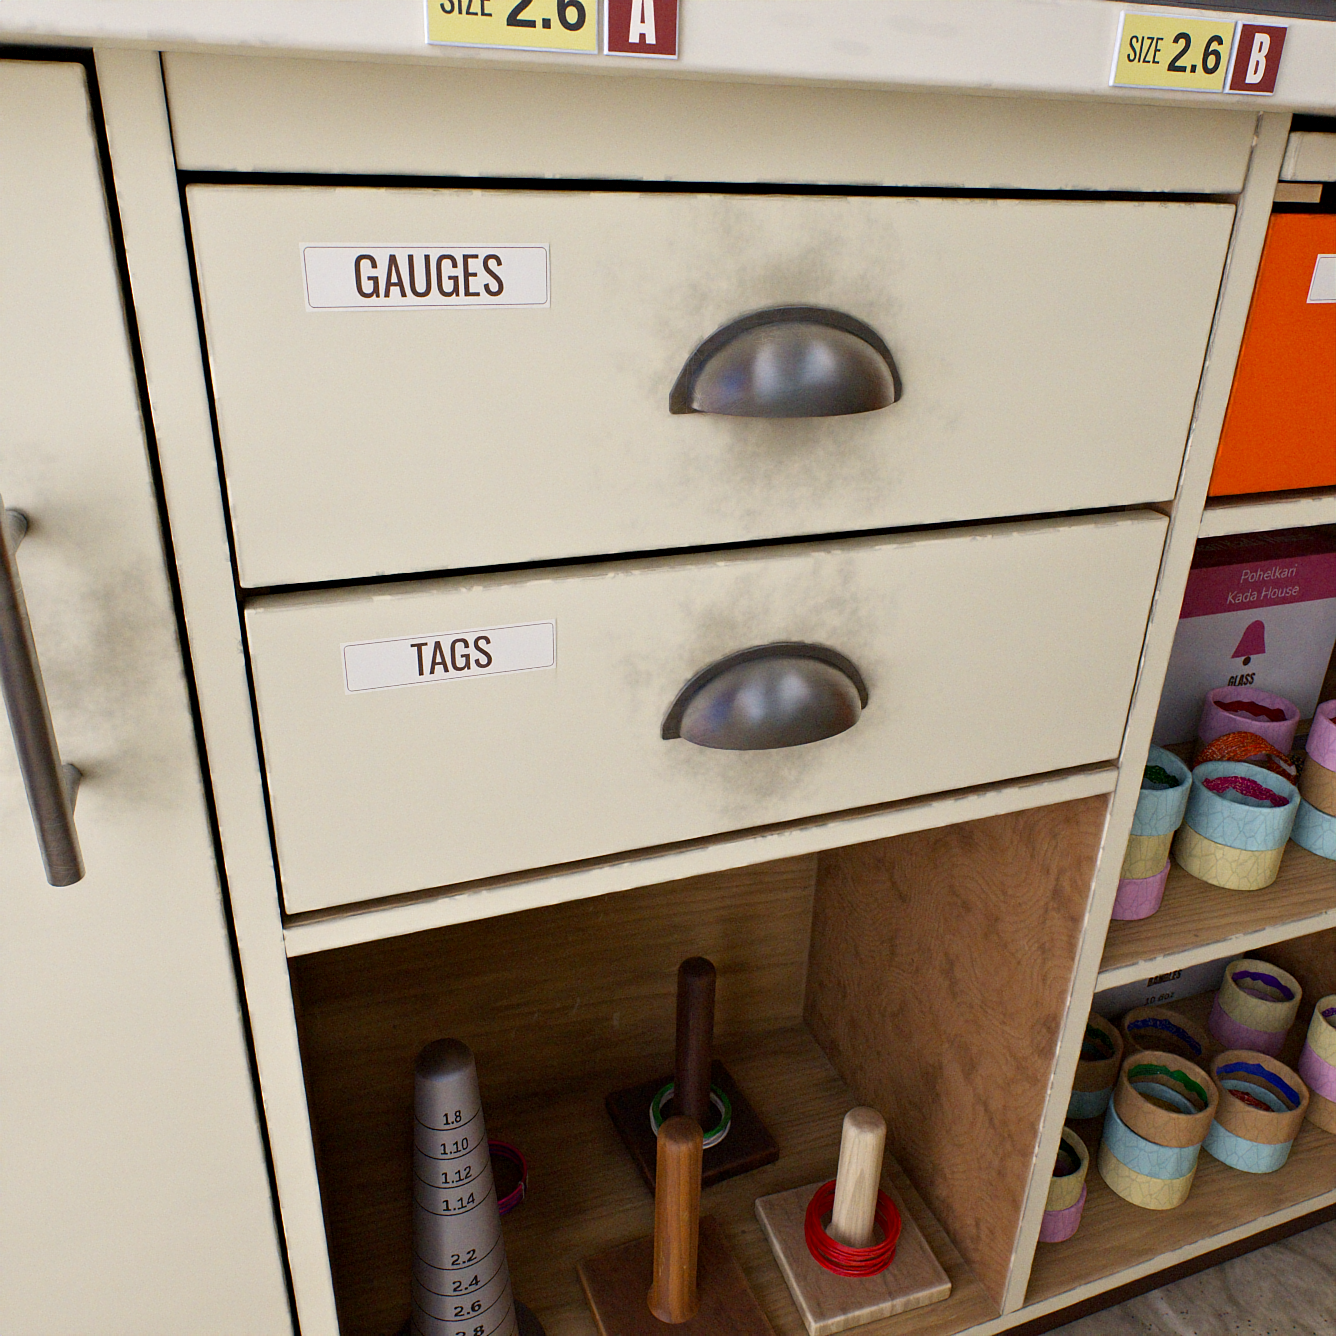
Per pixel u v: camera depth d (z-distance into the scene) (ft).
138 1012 1.519
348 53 1.075
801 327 1.440
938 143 1.445
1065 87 1.329
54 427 1.209
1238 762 2.618
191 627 1.344
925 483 1.639
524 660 1.517
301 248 1.225
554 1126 3.105
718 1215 2.859
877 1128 2.564
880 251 1.471
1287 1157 3.061
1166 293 1.659
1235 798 2.646
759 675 1.618
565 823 1.647
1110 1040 3.230
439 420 1.352
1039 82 1.314
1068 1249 2.798
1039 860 2.284
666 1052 3.348
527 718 1.555
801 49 1.202
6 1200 1.560
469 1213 2.171
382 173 1.230
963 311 1.550
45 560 1.257
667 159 1.331
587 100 1.274
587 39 1.116
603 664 1.565
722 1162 2.946
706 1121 3.042
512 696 1.534
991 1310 2.643
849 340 1.456
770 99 1.347
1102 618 1.871
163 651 1.343
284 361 1.265
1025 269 1.559
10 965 1.428
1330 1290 3.079
